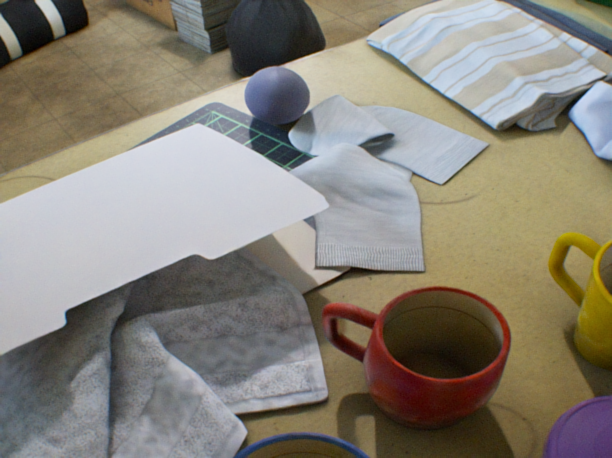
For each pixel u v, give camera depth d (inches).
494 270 19.32
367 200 21.25
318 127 23.80
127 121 80.73
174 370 16.02
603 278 16.39
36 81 88.66
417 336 16.61
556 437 13.02
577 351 17.19
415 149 23.19
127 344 16.28
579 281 18.90
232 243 17.27
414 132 23.88
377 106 25.09
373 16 97.90
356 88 26.12
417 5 100.34
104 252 17.31
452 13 27.97
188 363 17.04
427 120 24.39
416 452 15.37
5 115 83.13
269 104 22.84
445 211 21.11
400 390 13.64
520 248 19.89
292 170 21.60
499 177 22.18
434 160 22.75
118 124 80.37
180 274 19.23
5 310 15.80
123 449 15.43
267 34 79.47
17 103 84.98
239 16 79.45
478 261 19.59
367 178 21.59
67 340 16.67
